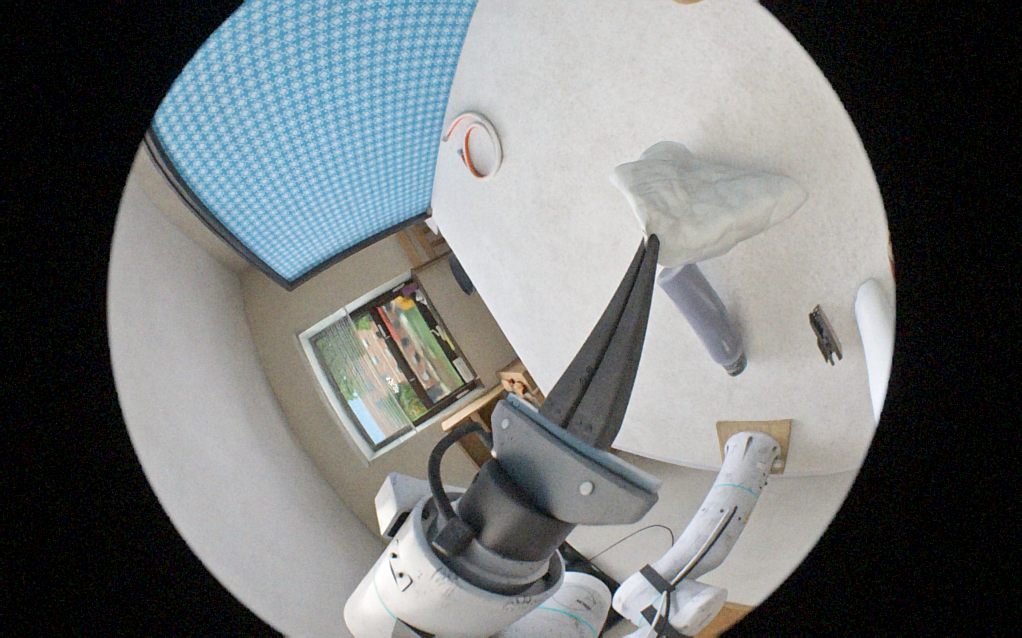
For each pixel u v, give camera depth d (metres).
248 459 0.662
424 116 0.580
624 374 0.102
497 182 0.618
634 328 0.110
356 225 0.869
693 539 0.176
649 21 0.121
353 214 0.797
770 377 0.224
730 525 0.146
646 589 0.138
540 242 0.609
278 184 0.428
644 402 0.551
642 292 0.119
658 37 0.135
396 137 0.598
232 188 0.298
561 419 0.111
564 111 0.344
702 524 0.192
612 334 0.122
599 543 0.873
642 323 0.114
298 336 1.581
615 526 0.937
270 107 0.227
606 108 0.283
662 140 0.247
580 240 0.496
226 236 0.362
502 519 0.077
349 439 1.485
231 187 0.293
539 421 0.125
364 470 1.488
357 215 0.819
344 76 0.301
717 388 0.339
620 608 0.132
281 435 1.155
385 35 0.255
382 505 0.108
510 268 0.799
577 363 0.125
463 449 1.574
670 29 0.111
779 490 0.314
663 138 0.244
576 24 0.198
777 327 0.200
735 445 0.282
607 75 0.240
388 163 0.683
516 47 0.306
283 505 0.683
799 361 0.165
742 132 0.141
